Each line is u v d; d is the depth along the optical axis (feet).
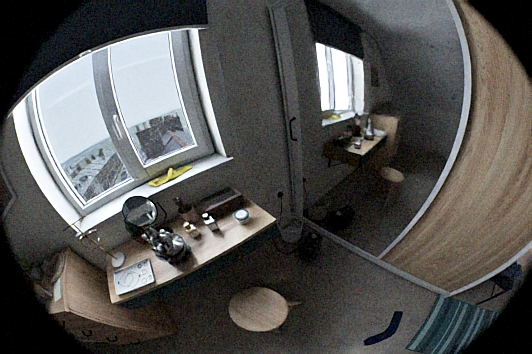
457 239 1.291
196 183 2.502
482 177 0.840
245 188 3.290
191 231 1.917
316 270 3.392
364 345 1.120
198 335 1.659
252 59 2.096
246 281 3.278
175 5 0.708
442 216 1.532
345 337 1.502
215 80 1.941
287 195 4.419
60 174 0.979
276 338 1.754
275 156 3.475
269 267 3.641
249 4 1.316
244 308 1.696
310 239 3.532
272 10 1.528
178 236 1.808
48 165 0.701
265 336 1.816
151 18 0.679
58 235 0.705
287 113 3.001
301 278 3.243
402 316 1.483
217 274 3.466
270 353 1.345
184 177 2.268
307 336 1.733
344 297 2.535
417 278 2.140
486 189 0.797
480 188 0.890
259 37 1.901
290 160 3.716
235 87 2.203
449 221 1.426
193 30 1.331
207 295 2.838
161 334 1.193
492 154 0.630
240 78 2.170
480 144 0.765
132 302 0.961
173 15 0.840
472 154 0.914
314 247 3.387
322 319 2.107
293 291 2.931
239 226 2.183
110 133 1.541
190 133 2.573
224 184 2.900
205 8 1.007
